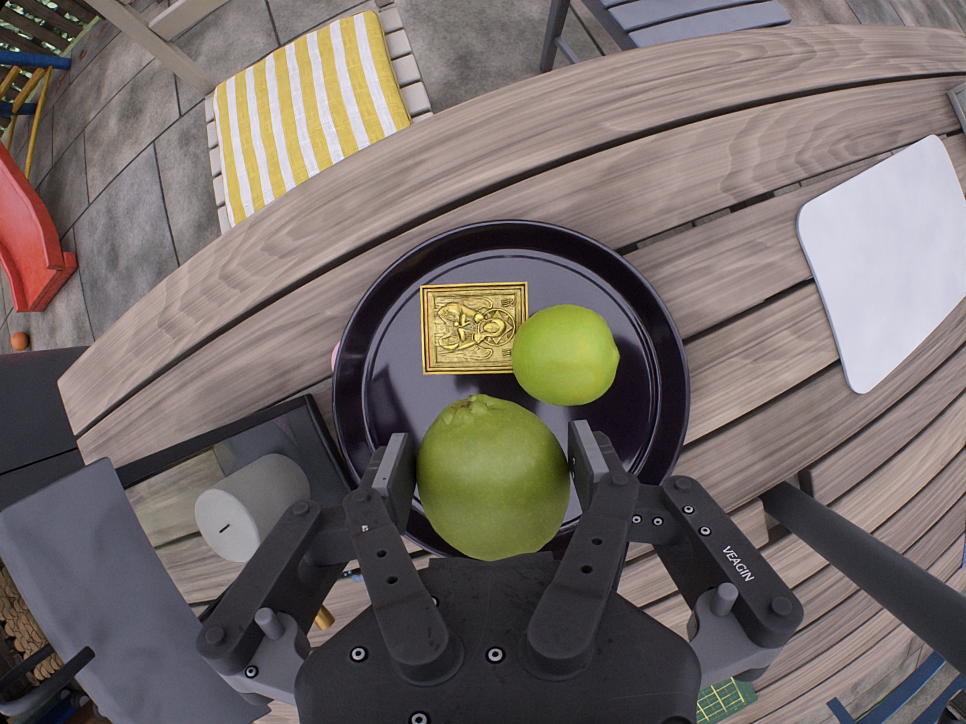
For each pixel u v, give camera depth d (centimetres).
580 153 29.1
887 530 30.6
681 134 27.8
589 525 9.1
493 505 13.2
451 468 13.6
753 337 29.3
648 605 32.6
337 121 51.7
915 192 26.1
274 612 7.9
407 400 30.4
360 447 30.2
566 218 29.0
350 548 11.1
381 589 7.6
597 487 11.1
